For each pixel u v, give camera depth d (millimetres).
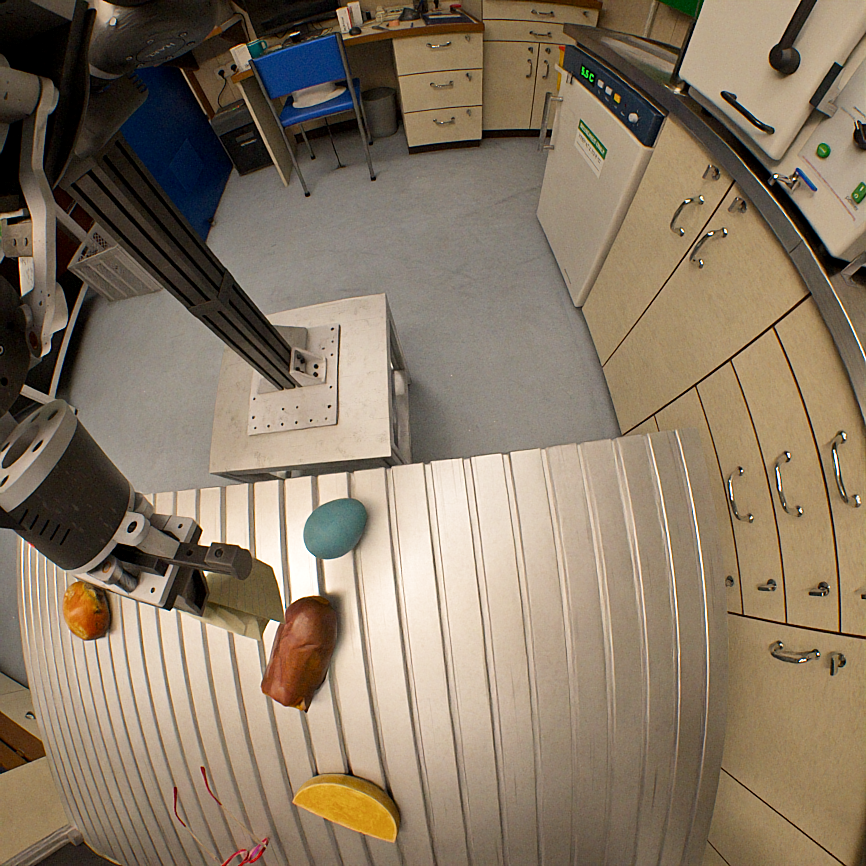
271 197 1619
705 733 289
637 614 344
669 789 277
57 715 333
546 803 290
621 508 376
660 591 347
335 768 320
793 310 348
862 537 256
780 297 368
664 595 345
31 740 547
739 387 516
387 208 1494
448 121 1357
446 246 1397
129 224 258
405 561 381
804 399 363
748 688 465
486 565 373
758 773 353
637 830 262
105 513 106
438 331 1288
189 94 1134
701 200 465
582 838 266
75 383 1444
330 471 1186
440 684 343
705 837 230
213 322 480
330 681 352
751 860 250
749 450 510
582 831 270
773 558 450
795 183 247
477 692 338
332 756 325
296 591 380
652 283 725
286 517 403
